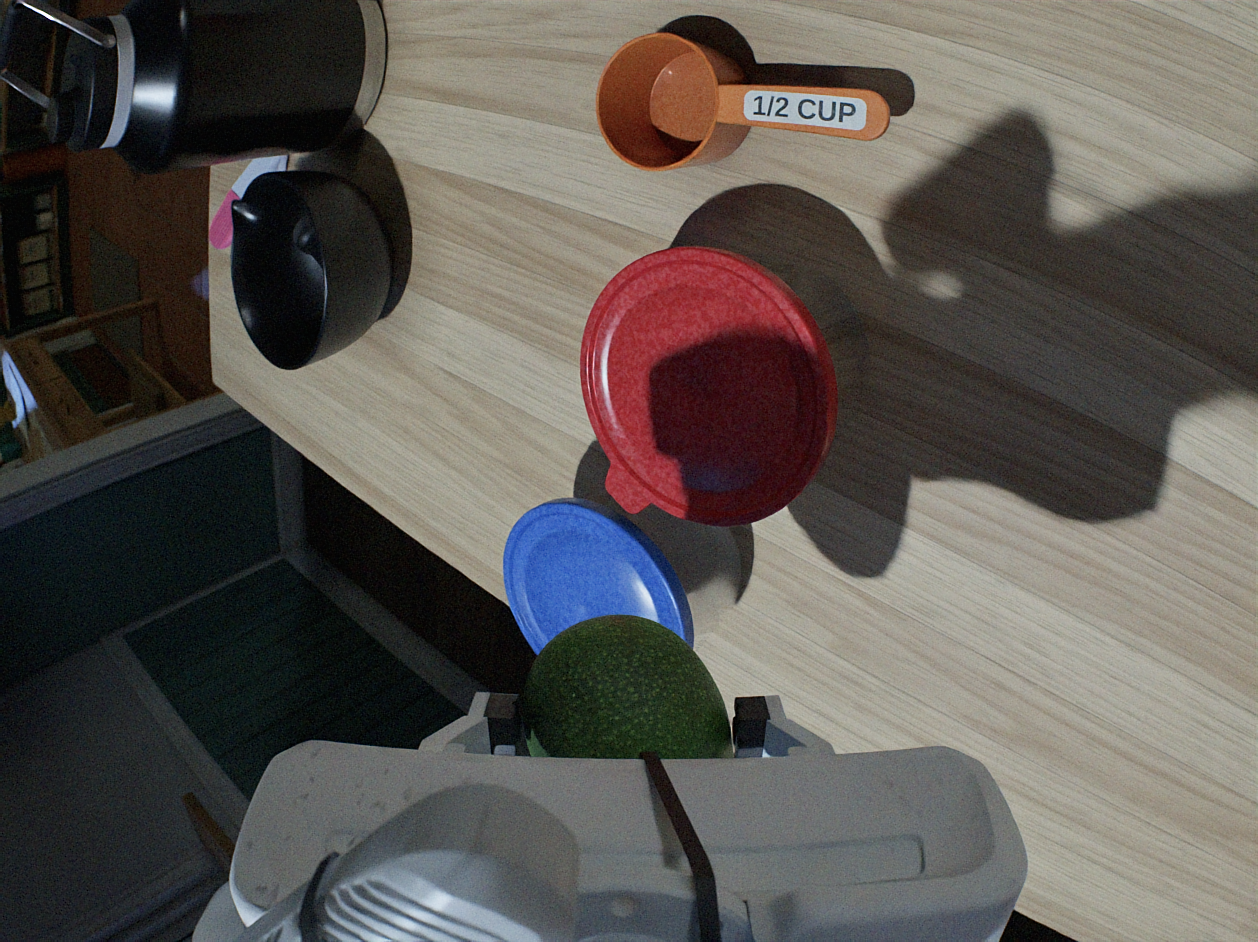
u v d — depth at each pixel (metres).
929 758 0.201
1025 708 0.360
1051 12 0.246
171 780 1.686
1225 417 0.261
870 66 0.303
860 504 0.382
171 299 2.773
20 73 2.960
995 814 0.169
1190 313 0.258
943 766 0.196
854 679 0.418
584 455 0.481
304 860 0.158
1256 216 0.226
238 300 0.527
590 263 0.430
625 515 0.477
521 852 0.094
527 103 0.416
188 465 2.073
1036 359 0.307
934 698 0.391
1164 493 0.288
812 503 0.399
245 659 2.103
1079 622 0.329
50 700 1.749
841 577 0.403
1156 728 0.316
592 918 0.146
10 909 1.181
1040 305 0.298
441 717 2.106
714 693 0.253
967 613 0.365
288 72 0.411
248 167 0.566
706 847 0.172
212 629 2.167
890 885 0.144
